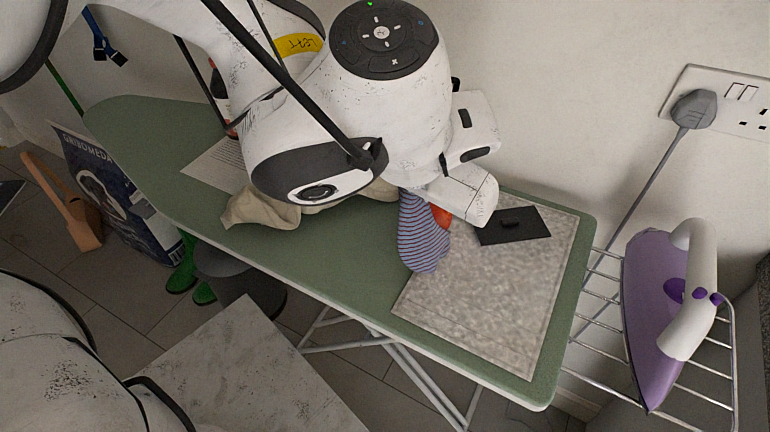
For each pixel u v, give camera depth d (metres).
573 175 0.753
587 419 1.296
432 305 0.618
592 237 0.704
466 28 0.671
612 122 0.653
